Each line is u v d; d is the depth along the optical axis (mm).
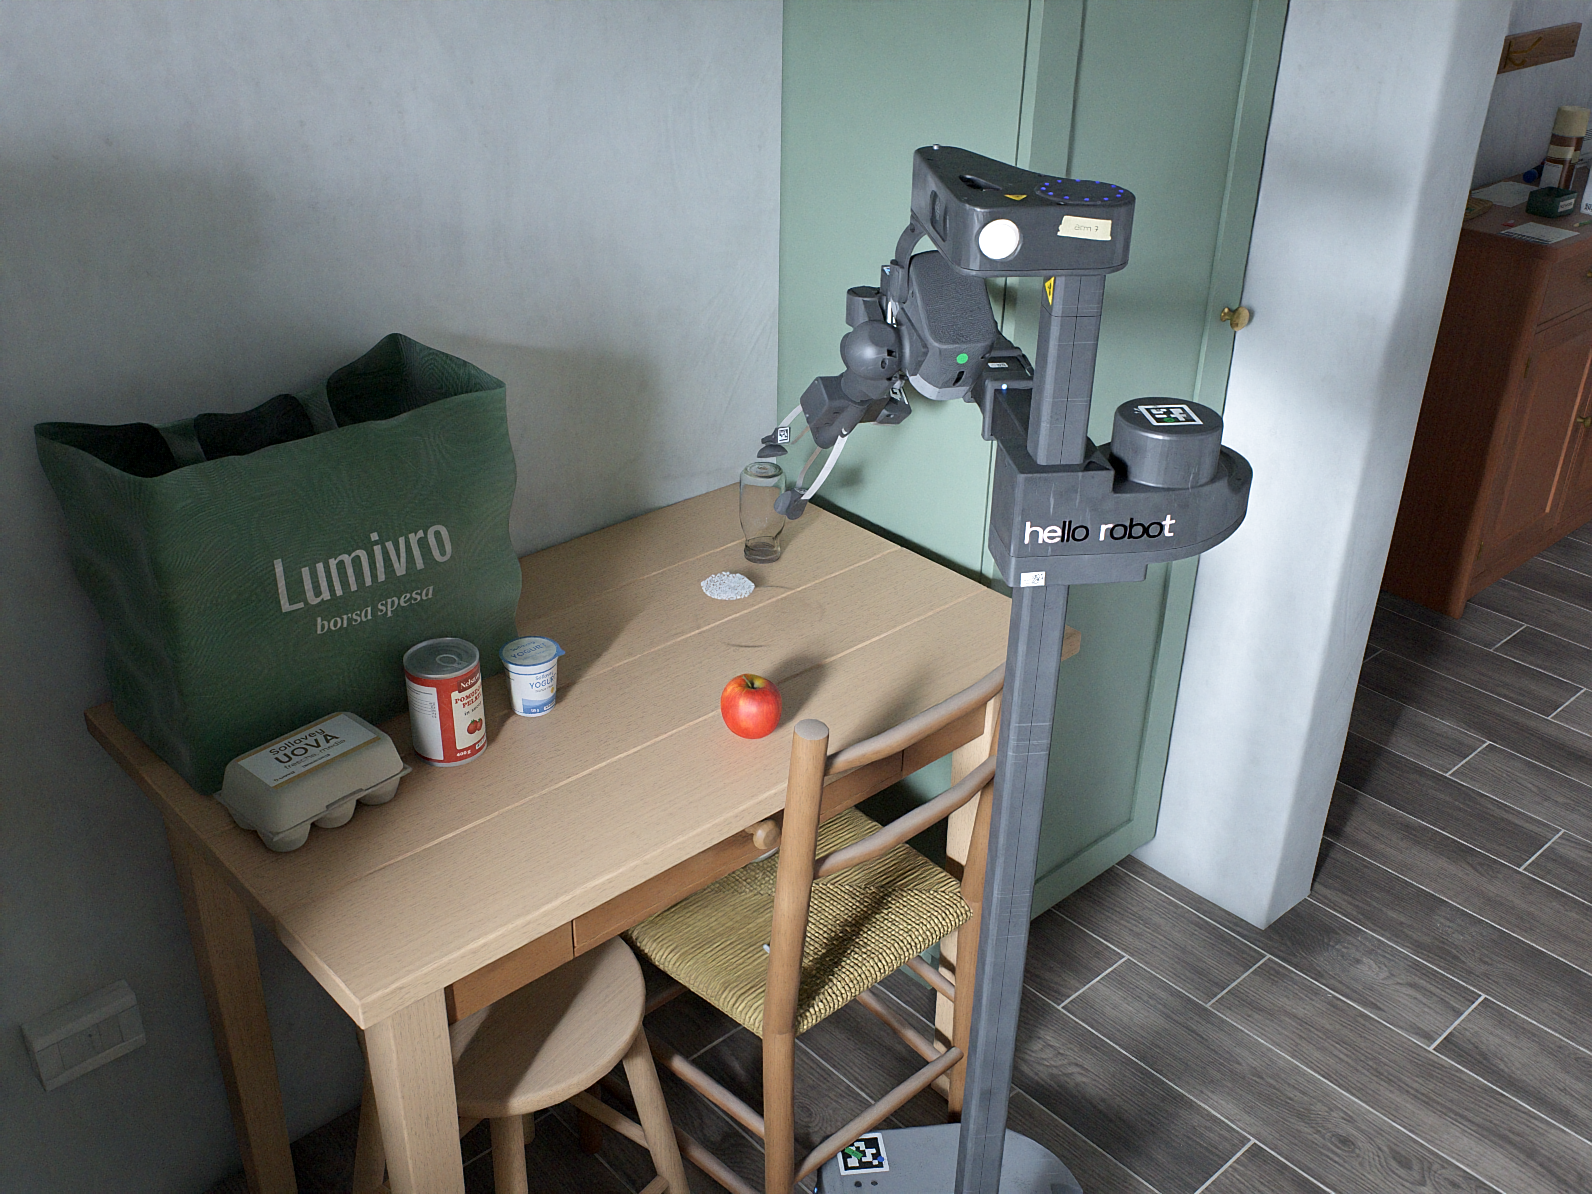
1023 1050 2303
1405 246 2006
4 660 1601
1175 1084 2250
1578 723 3125
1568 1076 2280
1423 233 2014
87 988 1814
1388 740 3056
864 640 1838
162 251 1564
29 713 1641
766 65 2001
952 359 1224
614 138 1885
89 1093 1867
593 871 1450
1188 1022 2361
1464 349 3288
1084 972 2454
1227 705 2457
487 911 1397
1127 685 2401
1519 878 2684
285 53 1572
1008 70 1751
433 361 1696
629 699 1713
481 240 1805
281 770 1461
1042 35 1708
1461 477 3383
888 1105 1929
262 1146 1948
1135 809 2560
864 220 1993
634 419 2069
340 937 1363
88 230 1507
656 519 2115
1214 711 2480
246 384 1674
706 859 1619
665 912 1874
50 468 1503
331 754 1485
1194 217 2056
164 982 1884
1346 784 2922
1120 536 1201
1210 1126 2182
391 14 1637
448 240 1775
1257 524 2304
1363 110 1989
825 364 2135
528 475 1978
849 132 1964
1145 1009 2384
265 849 1469
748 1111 1822
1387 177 1995
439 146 1726
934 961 2391
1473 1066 2294
